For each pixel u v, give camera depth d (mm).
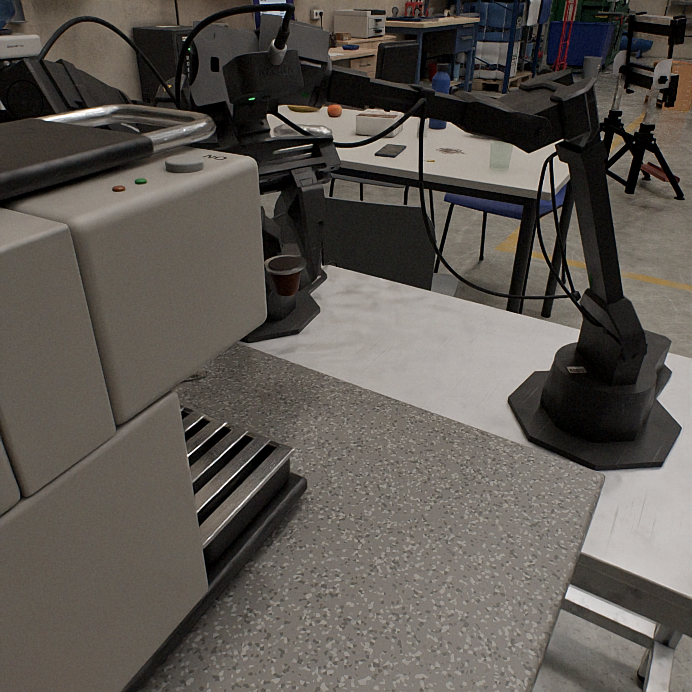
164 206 246
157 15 4117
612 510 672
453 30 6649
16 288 197
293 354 945
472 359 939
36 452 221
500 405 837
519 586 387
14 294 197
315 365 918
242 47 511
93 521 256
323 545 414
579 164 615
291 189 515
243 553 384
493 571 397
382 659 344
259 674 336
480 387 874
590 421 748
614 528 650
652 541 635
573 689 1233
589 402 740
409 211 1364
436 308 1085
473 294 2797
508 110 544
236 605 373
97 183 250
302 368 603
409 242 1416
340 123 2451
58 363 220
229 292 300
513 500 452
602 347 747
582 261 3148
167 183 252
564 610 1388
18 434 212
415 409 547
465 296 2778
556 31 9466
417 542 417
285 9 375
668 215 3800
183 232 260
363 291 1141
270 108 551
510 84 8713
